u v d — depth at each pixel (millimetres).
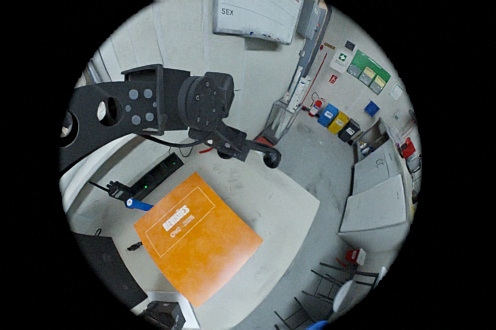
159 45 187
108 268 131
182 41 230
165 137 443
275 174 471
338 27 693
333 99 1701
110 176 295
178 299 190
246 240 271
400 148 613
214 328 148
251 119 1045
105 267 123
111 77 145
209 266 226
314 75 1653
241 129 1015
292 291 665
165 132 428
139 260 237
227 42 340
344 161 1579
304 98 2039
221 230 278
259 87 774
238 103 716
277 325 434
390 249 383
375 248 570
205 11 177
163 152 482
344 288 352
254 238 275
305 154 1532
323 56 1282
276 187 440
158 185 386
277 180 457
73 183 132
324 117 1885
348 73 1177
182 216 283
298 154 1515
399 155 567
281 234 348
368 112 1265
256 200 405
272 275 274
